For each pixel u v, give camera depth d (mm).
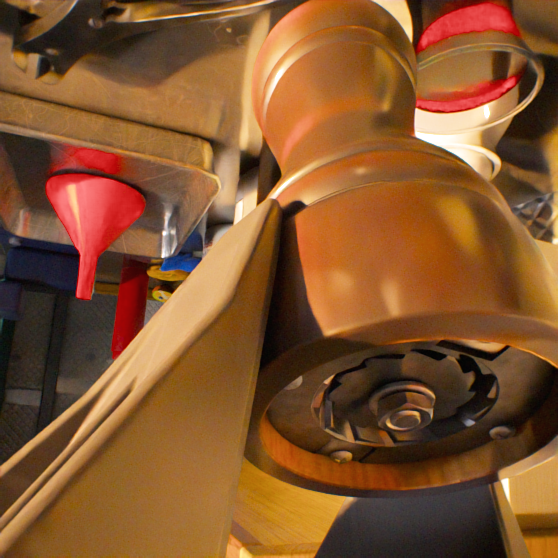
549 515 302
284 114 127
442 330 54
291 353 58
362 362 72
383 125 98
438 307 52
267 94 141
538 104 345
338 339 56
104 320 1828
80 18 267
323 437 84
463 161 85
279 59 136
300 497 364
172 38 304
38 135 358
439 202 66
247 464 514
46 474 55
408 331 54
